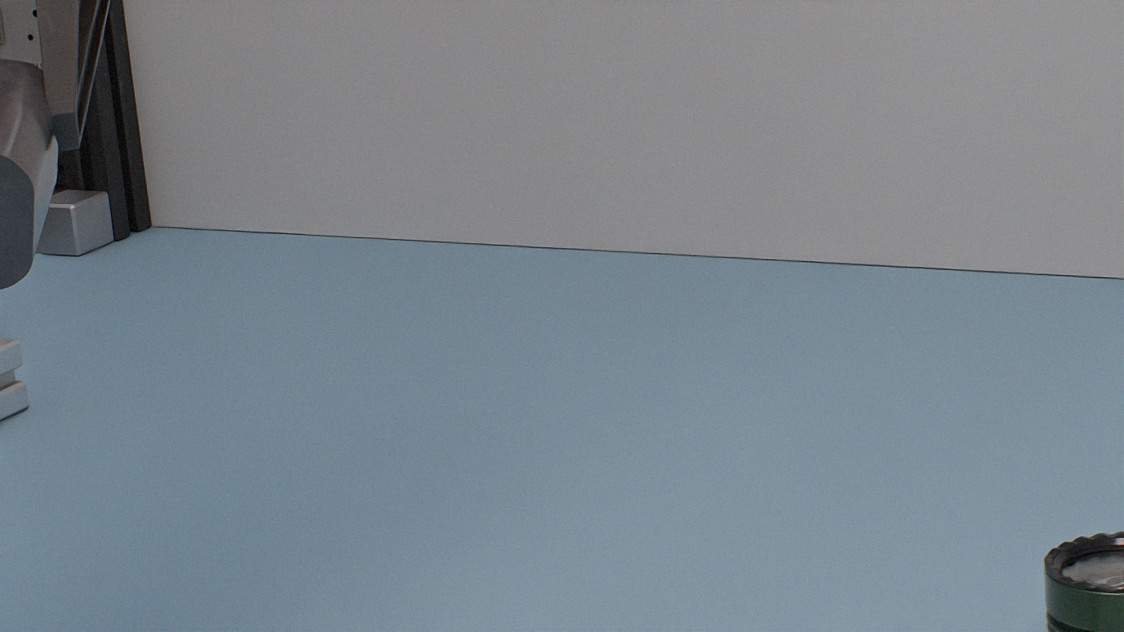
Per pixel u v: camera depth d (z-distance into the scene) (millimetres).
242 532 1006
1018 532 939
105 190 1440
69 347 1261
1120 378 1087
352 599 933
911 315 1194
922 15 1229
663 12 1290
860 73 1251
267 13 1397
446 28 1349
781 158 1282
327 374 1185
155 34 1434
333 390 1163
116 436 1128
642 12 1295
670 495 1004
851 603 892
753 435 1060
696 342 1183
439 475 1047
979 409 1066
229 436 1115
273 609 931
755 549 945
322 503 1028
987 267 1247
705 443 1056
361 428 1110
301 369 1196
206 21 1416
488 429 1095
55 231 1424
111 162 1436
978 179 1238
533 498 1014
